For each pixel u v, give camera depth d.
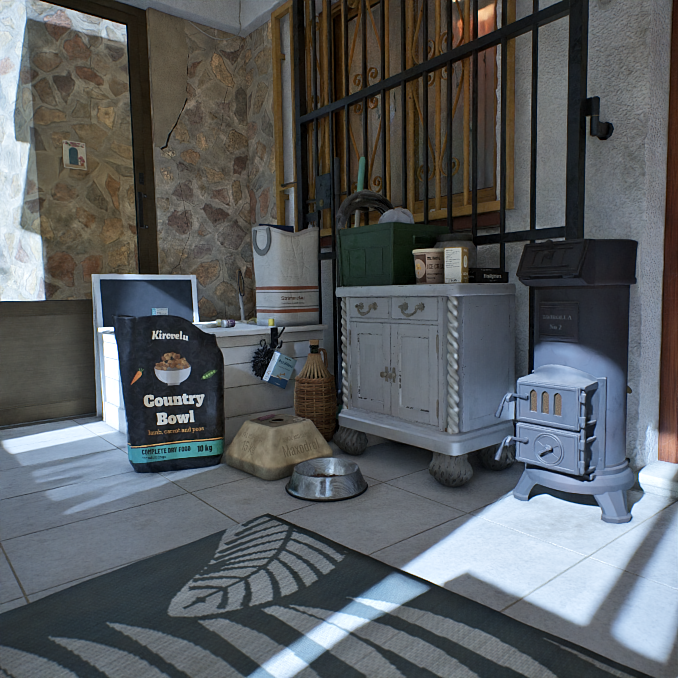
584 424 1.396
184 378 1.897
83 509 1.589
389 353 1.867
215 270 3.202
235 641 0.965
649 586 1.127
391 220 1.879
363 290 1.920
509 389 1.843
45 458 2.101
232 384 2.245
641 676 0.862
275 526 1.436
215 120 3.155
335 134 2.932
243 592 1.123
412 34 2.199
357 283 1.993
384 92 2.268
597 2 1.696
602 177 1.715
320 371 2.225
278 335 2.307
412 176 2.243
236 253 3.283
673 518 1.454
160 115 2.945
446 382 1.701
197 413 1.912
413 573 1.193
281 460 1.816
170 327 1.884
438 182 2.143
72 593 1.131
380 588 1.128
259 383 2.327
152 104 2.929
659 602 1.070
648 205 1.637
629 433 1.705
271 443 1.830
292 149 2.967
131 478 1.850
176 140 3.018
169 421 1.887
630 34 1.626
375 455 2.057
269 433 1.850
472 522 1.449
